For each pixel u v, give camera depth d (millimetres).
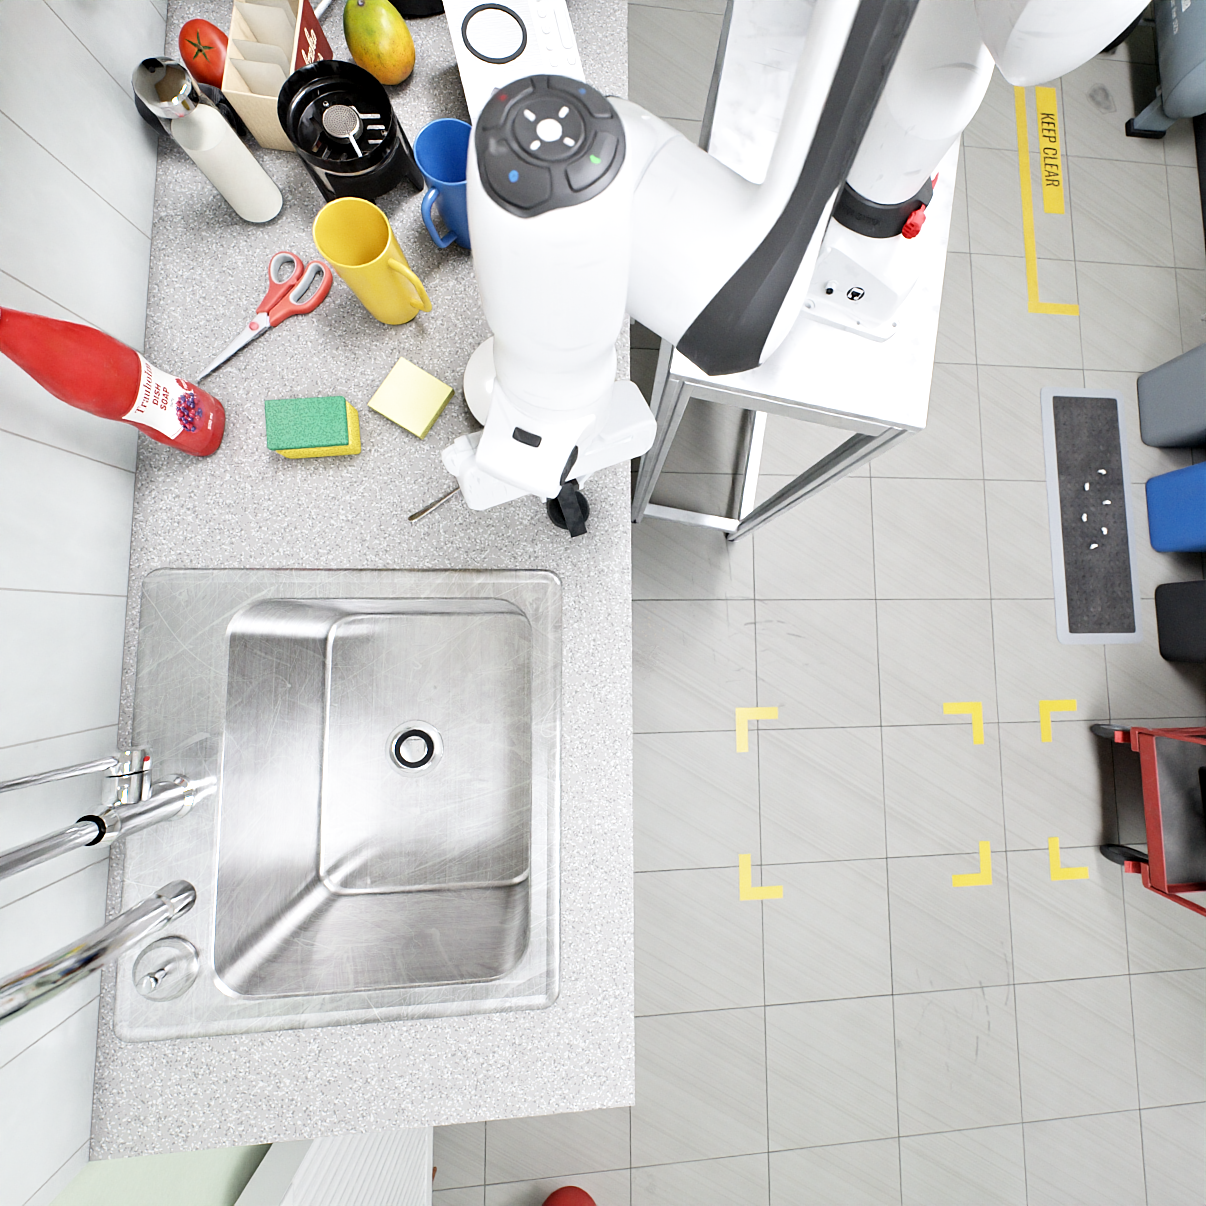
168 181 546
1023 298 1684
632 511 1347
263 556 527
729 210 240
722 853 1448
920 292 647
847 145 207
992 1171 1456
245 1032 489
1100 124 1767
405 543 543
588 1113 1360
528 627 715
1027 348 1671
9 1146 408
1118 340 1708
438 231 572
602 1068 523
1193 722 1628
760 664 1500
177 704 506
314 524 535
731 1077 1404
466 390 543
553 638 547
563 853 535
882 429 660
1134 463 1680
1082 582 1616
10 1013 223
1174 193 1776
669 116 1605
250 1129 487
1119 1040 1524
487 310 248
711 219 241
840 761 1502
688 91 1618
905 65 400
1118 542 1640
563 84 191
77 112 463
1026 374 1663
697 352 287
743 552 1522
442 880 679
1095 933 1542
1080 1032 1513
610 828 542
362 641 692
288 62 513
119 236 503
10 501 410
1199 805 1406
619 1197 1352
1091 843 1563
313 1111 493
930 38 389
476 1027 514
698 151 249
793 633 1518
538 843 531
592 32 609
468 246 566
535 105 189
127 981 483
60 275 448
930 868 1505
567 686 548
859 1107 1432
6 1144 406
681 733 1462
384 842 675
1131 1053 1525
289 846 608
